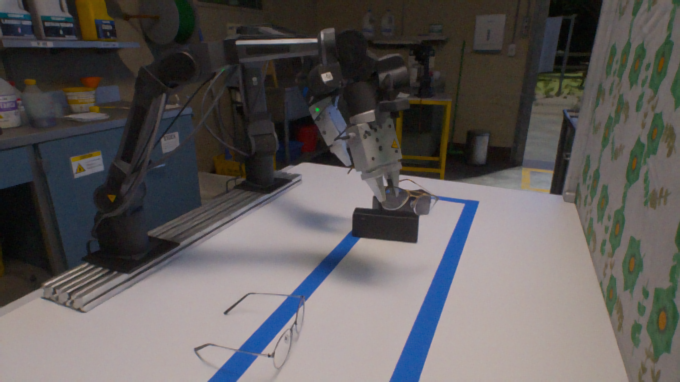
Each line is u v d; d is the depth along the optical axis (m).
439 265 0.840
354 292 0.746
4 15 1.891
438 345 0.616
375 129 0.685
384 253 0.888
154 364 0.578
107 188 0.733
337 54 0.653
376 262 0.850
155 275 0.799
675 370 0.431
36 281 1.882
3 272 1.943
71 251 1.908
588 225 0.955
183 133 2.438
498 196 1.230
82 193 1.916
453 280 0.787
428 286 0.767
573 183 1.193
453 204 1.166
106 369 0.569
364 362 0.582
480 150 4.358
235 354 0.596
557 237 0.968
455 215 1.090
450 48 4.505
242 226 1.016
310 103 0.882
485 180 3.971
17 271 1.964
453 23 4.417
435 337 0.633
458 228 1.012
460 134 4.741
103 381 0.549
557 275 0.807
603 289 0.747
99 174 1.981
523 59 4.251
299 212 1.104
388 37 4.555
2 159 1.606
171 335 0.635
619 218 0.714
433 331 0.646
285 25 4.405
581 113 1.131
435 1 4.424
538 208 1.141
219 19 3.470
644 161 0.629
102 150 1.977
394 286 0.766
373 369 0.570
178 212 2.492
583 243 0.939
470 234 0.980
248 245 0.920
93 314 0.684
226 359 0.587
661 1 0.675
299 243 0.930
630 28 0.854
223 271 0.814
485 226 1.024
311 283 0.774
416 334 0.639
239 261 0.852
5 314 0.685
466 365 0.578
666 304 0.475
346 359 0.587
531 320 0.674
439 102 3.643
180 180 2.469
